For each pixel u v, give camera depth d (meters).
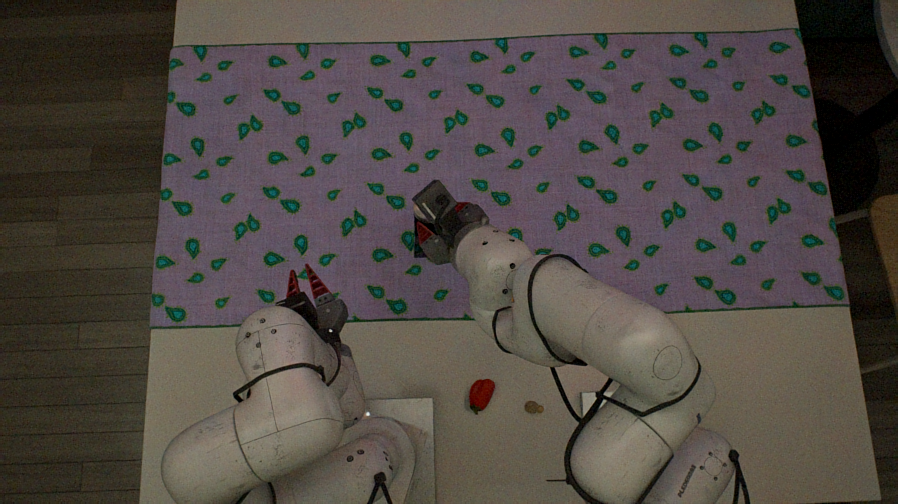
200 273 1.065
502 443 1.004
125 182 1.964
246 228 1.083
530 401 0.994
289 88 1.143
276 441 0.541
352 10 1.180
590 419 0.647
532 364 1.032
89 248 1.916
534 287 0.631
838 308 1.053
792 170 1.104
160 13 2.099
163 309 1.046
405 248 1.075
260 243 1.077
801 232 1.079
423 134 1.122
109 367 1.834
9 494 1.754
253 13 1.179
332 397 0.576
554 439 1.005
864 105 2.024
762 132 1.124
